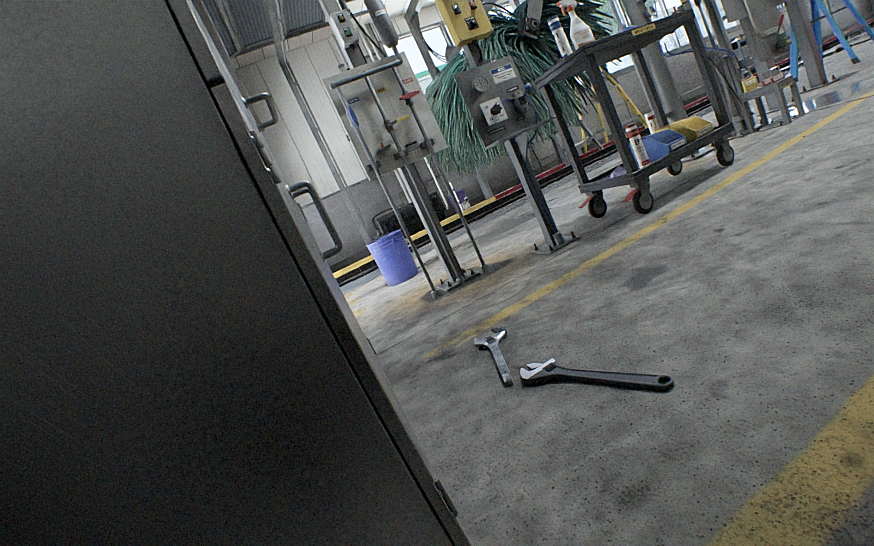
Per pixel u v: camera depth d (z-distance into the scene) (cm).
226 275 39.8
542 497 64.1
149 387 37.9
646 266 135.5
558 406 85.4
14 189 33.9
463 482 75.6
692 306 98.6
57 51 34.5
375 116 213.3
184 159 38.3
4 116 33.4
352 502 44.2
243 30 483.2
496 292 182.8
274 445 41.6
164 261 38.0
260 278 40.8
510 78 200.6
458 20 184.9
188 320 38.8
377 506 45.1
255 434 41.0
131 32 36.3
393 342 178.2
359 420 44.2
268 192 41.0
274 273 41.2
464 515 67.4
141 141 37.0
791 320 76.2
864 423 49.8
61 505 35.6
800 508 44.2
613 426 72.4
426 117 221.7
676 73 875.9
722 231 133.8
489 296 181.7
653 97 240.6
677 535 48.3
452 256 230.0
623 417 73.4
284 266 41.5
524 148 198.2
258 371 41.0
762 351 72.2
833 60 484.1
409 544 46.4
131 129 36.7
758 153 209.9
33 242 34.5
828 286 80.3
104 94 35.9
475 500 69.8
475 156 465.3
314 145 652.1
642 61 237.0
